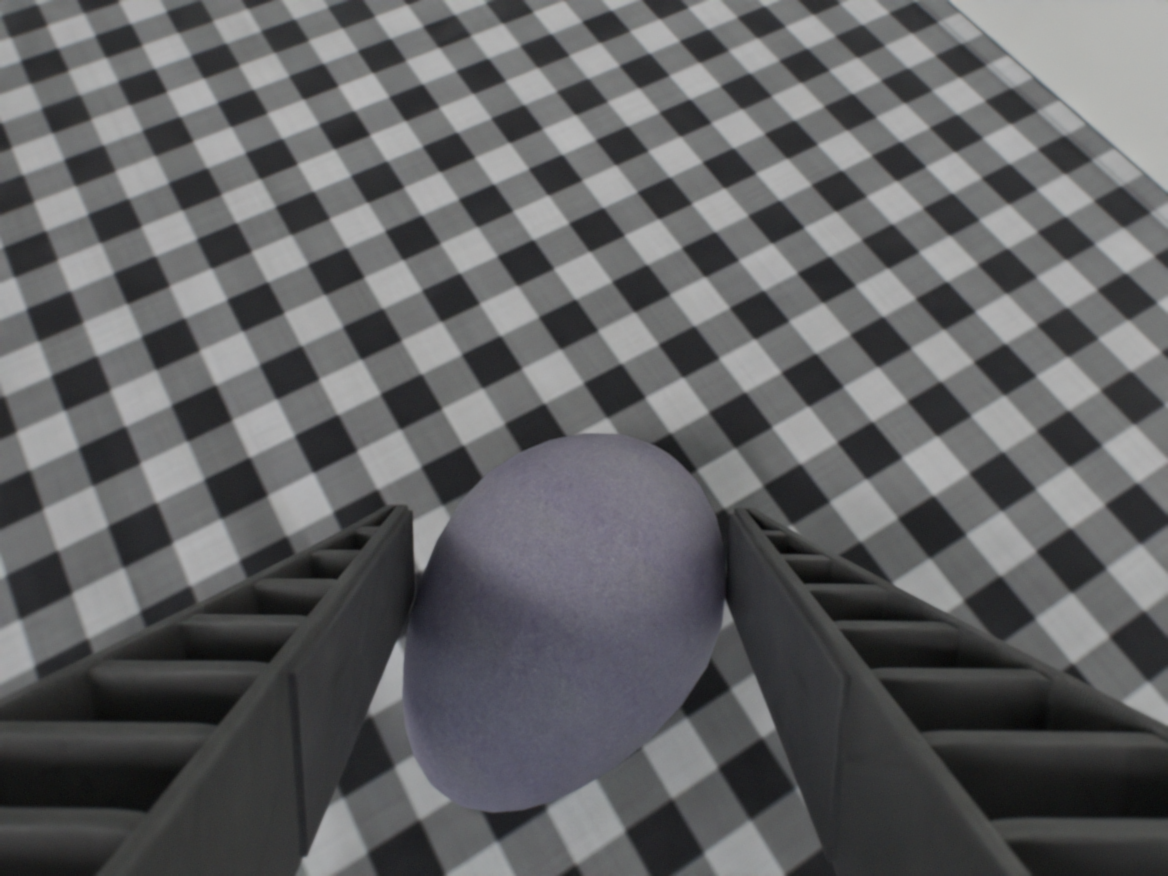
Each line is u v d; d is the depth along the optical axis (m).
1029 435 0.220
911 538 0.206
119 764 0.080
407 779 0.179
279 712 0.091
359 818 0.176
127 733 0.079
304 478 0.209
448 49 0.277
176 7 0.283
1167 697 0.191
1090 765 0.079
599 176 0.255
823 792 0.101
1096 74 0.260
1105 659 0.195
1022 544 0.207
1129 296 0.241
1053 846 0.066
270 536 0.202
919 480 0.213
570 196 0.251
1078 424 0.222
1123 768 0.079
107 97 0.264
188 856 0.070
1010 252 0.246
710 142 0.262
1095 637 0.197
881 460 0.216
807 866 0.174
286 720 0.094
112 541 0.201
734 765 0.182
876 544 0.206
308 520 0.204
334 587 0.117
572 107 0.267
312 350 0.225
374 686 0.132
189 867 0.070
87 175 0.250
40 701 0.087
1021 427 0.221
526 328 0.230
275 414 0.217
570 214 0.248
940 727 0.094
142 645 0.100
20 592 0.195
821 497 0.211
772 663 0.126
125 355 0.223
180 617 0.106
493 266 0.239
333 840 0.174
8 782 0.080
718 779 0.181
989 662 0.101
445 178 0.253
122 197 0.247
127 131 0.258
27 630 0.191
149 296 0.232
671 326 0.232
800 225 0.249
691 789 0.180
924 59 0.281
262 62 0.272
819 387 0.225
